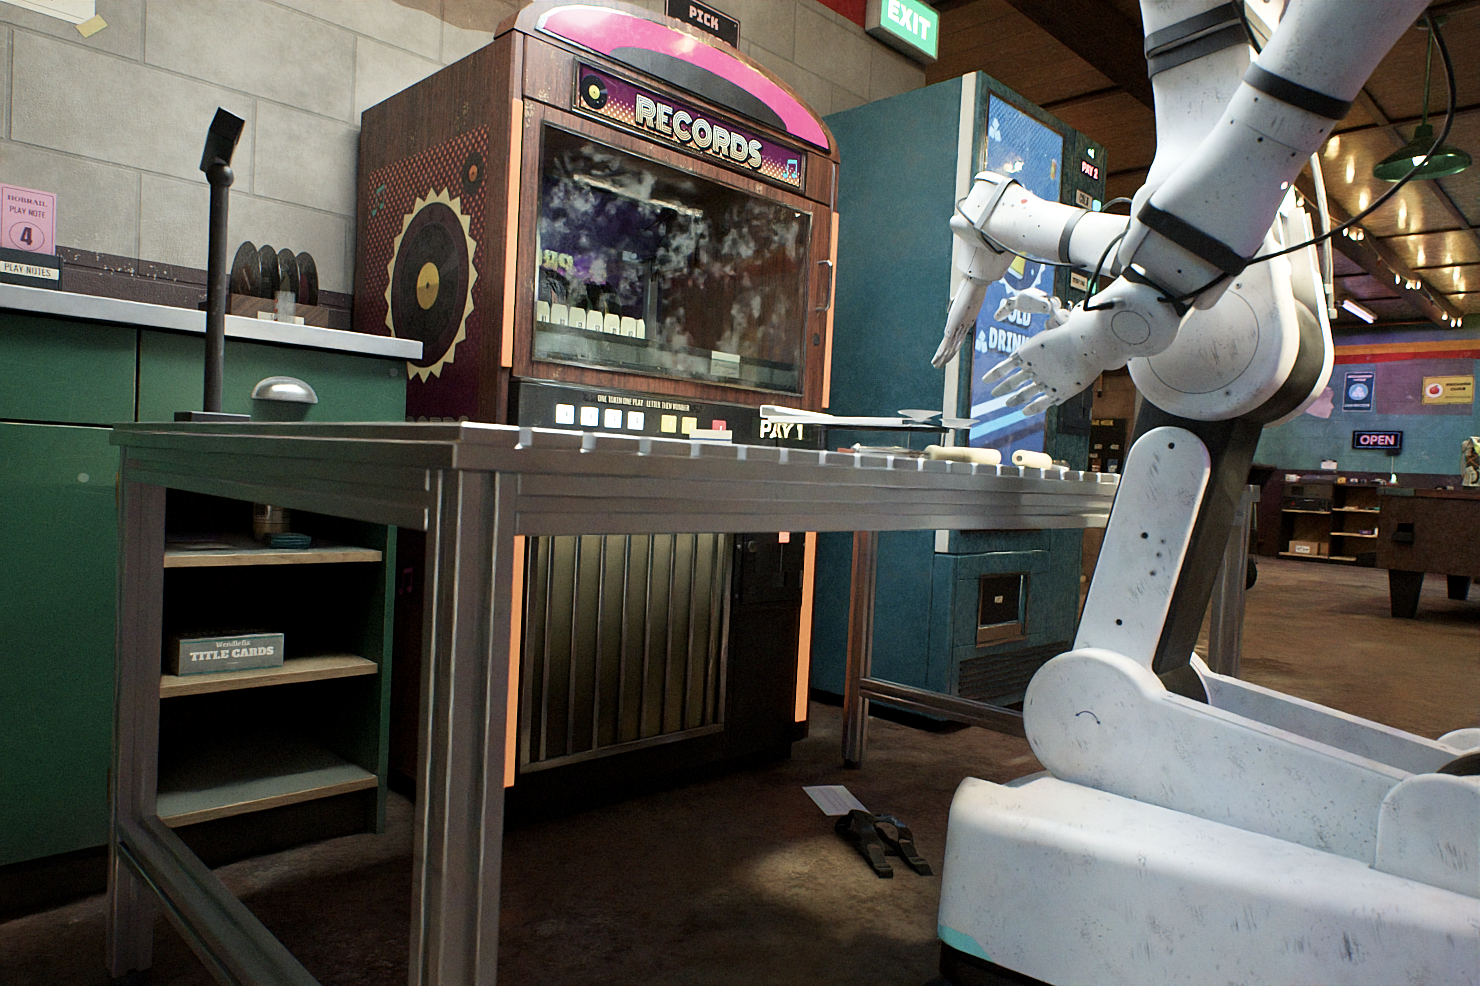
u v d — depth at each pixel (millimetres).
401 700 1940
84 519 1386
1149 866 854
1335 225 6611
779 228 2411
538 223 1720
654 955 1370
